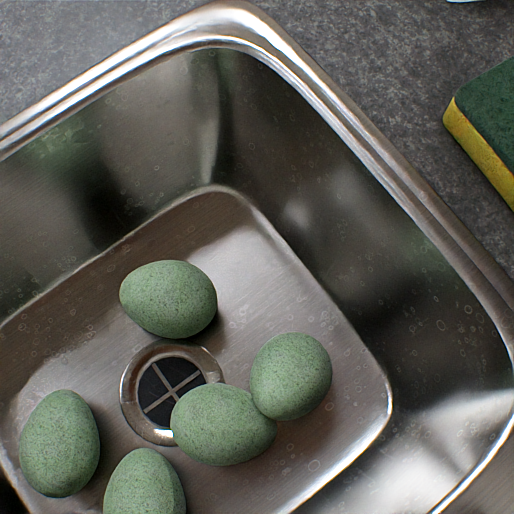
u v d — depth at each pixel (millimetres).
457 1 392
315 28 384
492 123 324
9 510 409
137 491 378
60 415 399
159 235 495
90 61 376
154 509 373
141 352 464
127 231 490
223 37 379
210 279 454
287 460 438
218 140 466
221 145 471
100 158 415
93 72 370
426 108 364
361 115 359
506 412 307
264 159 459
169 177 479
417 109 364
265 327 472
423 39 382
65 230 449
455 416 368
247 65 387
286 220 479
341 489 412
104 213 463
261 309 476
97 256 486
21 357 463
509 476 290
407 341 422
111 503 379
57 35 384
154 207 492
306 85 366
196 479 434
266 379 397
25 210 404
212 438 391
